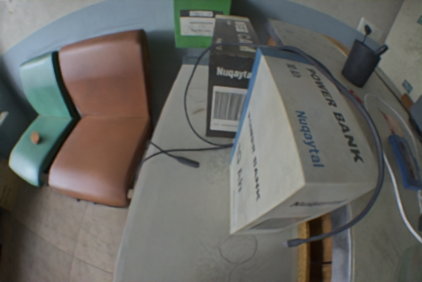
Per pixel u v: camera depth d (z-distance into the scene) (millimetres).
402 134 213
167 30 630
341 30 459
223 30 226
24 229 853
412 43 215
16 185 990
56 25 524
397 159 174
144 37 580
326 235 102
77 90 726
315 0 395
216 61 185
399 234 112
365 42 445
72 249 863
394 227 119
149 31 635
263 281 186
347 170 64
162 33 643
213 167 279
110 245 916
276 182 90
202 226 229
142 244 212
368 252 111
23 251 747
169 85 904
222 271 196
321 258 196
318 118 82
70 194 644
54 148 758
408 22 191
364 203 142
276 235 221
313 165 66
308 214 111
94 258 856
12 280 554
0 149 899
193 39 551
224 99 234
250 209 137
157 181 264
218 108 250
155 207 241
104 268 831
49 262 770
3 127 912
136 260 199
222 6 431
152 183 261
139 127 819
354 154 70
